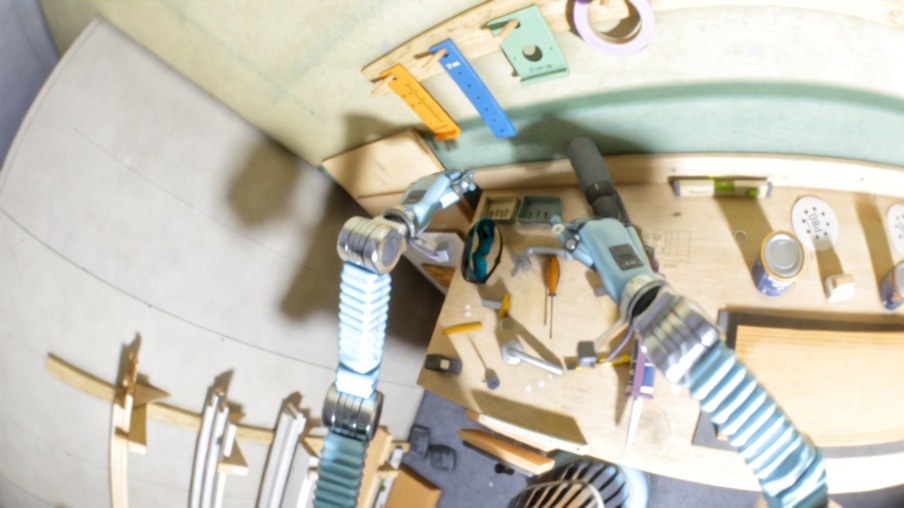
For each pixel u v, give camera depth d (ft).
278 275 3.956
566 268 2.326
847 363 0.757
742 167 1.545
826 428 0.710
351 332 1.449
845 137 0.837
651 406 1.551
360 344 1.445
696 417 1.349
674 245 1.875
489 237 2.874
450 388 2.456
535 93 1.888
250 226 3.623
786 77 0.888
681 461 1.277
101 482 1.518
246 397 3.542
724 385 0.652
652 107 1.595
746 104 1.199
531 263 2.532
